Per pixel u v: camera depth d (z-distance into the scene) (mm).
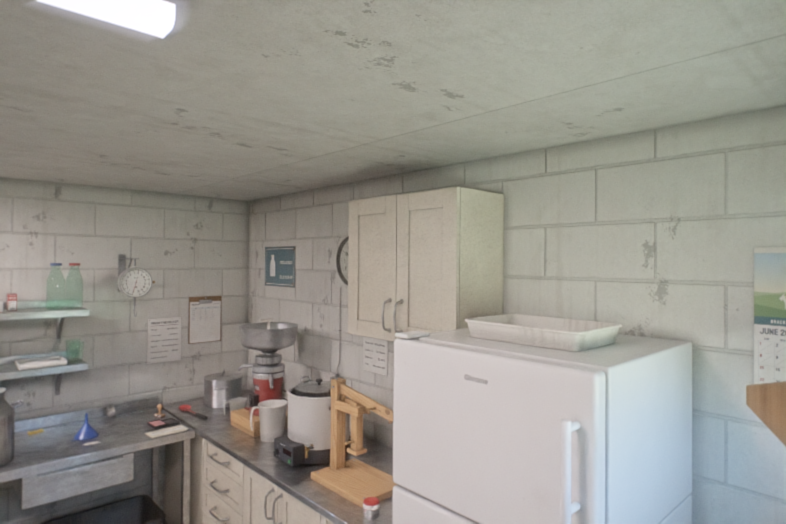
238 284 3670
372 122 1597
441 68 1148
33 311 2647
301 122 1604
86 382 3011
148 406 3232
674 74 1173
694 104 1391
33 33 987
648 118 1529
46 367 2671
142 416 3067
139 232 3212
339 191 2912
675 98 1342
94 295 3042
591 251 1802
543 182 1946
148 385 3248
